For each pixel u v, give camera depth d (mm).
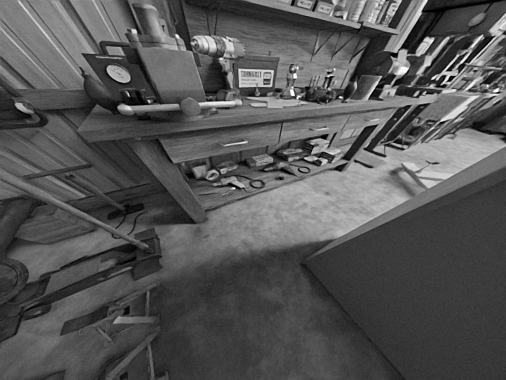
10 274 570
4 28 485
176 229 1007
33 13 487
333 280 631
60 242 905
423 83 1203
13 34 499
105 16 551
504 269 206
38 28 509
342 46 968
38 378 521
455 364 336
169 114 305
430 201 233
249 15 676
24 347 575
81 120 734
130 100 431
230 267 832
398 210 386
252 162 1314
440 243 254
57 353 567
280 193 1337
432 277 291
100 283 748
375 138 1974
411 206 309
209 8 603
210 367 555
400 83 962
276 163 1386
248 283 774
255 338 619
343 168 1610
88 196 1067
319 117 725
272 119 558
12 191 827
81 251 868
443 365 364
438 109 1827
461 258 240
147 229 916
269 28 758
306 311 694
